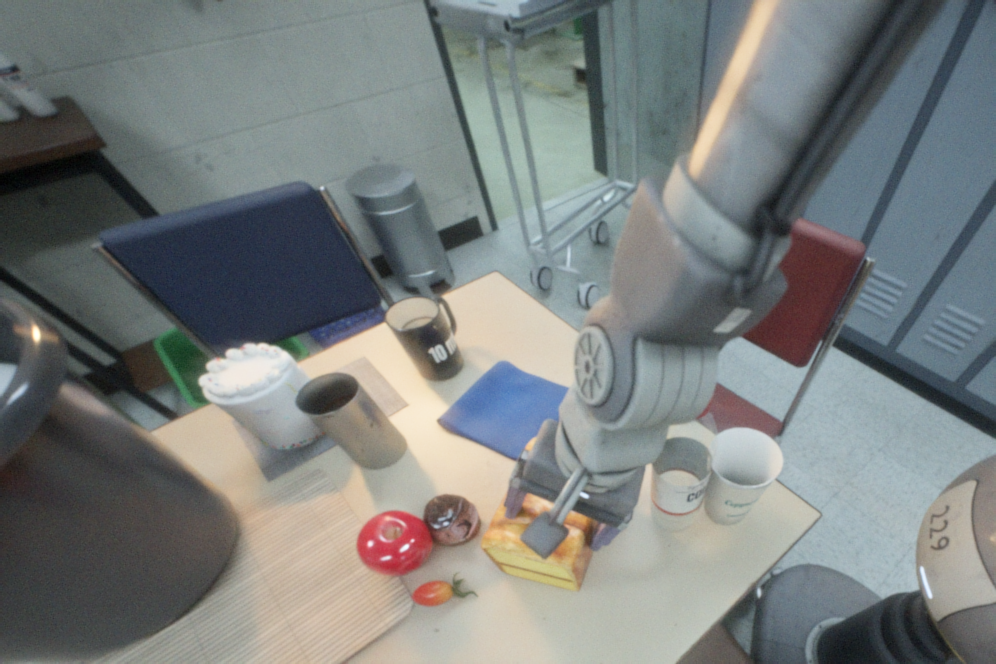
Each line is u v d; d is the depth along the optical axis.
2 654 0.344
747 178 0.134
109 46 1.178
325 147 1.603
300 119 1.513
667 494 0.418
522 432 0.576
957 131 1.108
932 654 0.583
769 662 0.895
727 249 0.149
